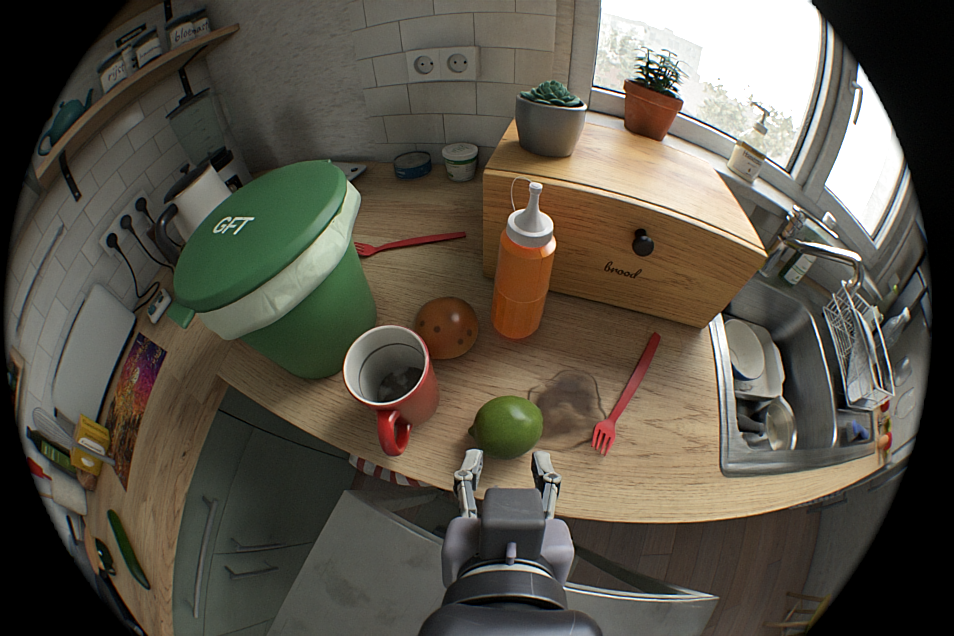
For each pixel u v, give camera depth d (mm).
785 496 172
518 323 318
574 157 295
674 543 764
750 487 205
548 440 285
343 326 291
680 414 283
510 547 76
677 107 306
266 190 225
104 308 281
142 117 263
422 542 260
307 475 661
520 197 285
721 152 390
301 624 170
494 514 84
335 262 220
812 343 324
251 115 568
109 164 222
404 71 439
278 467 541
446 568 86
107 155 201
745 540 637
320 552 243
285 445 568
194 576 204
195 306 157
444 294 400
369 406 221
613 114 445
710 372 309
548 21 296
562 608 55
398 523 274
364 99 516
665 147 347
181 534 223
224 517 348
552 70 380
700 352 328
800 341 370
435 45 381
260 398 316
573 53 367
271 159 715
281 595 466
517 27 321
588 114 440
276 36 354
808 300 362
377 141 603
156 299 413
